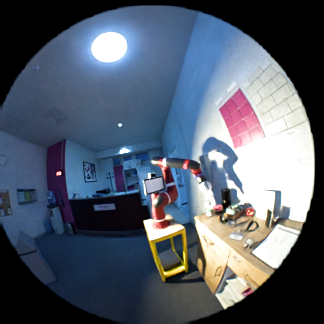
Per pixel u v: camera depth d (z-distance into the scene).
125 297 0.321
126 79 1.113
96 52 0.463
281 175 0.230
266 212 0.284
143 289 0.467
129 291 0.422
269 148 0.314
